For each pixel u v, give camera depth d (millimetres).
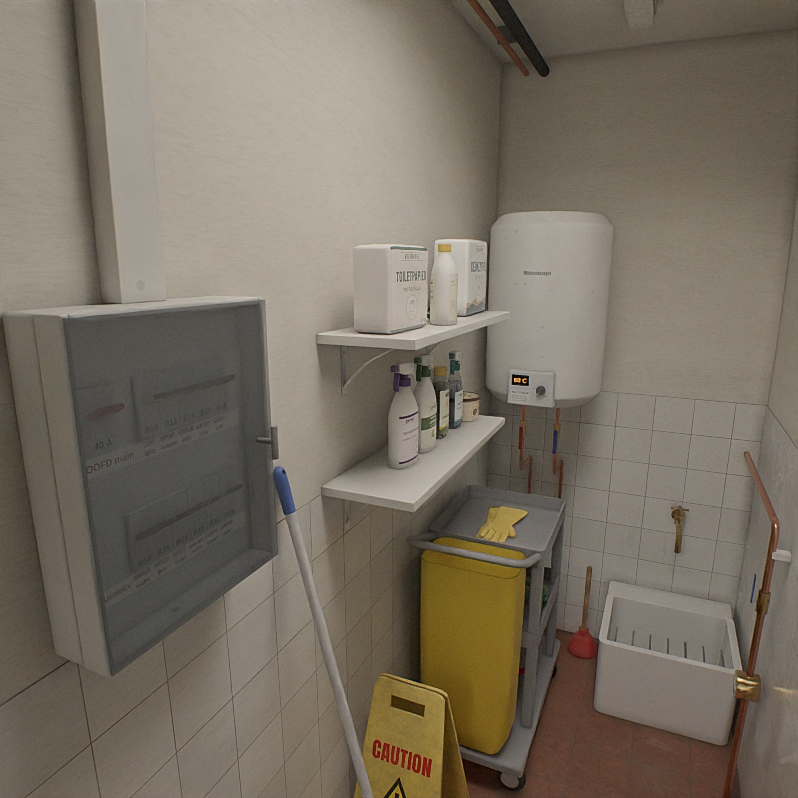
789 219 2099
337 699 1248
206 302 826
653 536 2540
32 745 747
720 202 2179
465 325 1490
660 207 2266
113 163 738
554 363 2103
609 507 2594
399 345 1213
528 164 2435
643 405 2445
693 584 2511
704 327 2290
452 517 2212
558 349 2091
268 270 1116
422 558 1817
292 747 1364
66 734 794
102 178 741
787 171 2071
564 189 2397
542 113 2370
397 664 1944
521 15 1914
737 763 2019
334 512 1444
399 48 1526
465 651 1807
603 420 2526
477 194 2249
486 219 2389
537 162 2418
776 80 2026
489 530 2078
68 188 727
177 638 980
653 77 2182
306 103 1173
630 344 2418
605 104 2268
